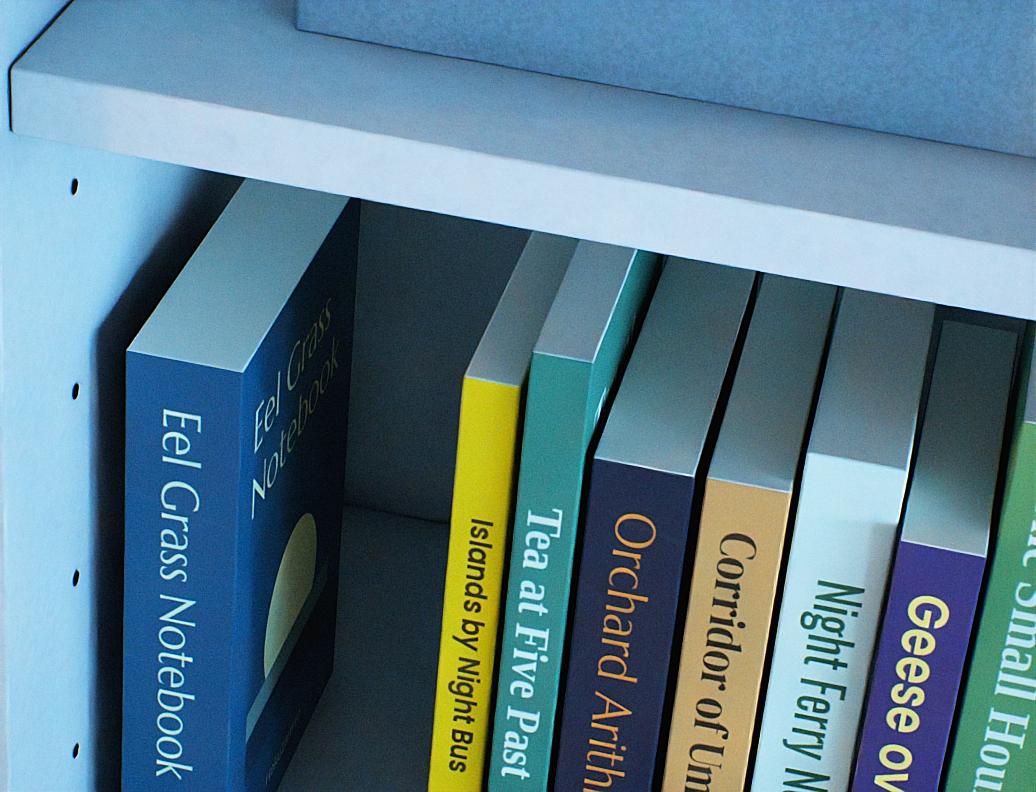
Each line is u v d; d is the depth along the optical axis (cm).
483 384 72.3
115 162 74.9
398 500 103.5
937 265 62.7
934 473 74.5
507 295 76.2
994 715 75.2
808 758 76.8
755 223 63.1
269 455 79.4
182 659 80.2
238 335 76.1
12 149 66.6
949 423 76.7
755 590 73.7
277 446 80.2
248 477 77.3
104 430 78.6
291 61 66.9
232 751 82.0
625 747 77.3
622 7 66.2
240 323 76.6
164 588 78.9
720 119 66.4
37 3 66.5
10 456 70.8
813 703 75.8
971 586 71.9
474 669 77.3
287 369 79.5
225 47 67.2
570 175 63.5
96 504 79.2
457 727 78.5
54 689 78.6
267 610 83.0
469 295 98.2
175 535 77.9
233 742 81.9
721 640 74.8
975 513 73.0
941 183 64.5
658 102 66.9
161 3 69.0
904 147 66.0
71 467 76.2
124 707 81.6
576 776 78.2
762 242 63.3
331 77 66.4
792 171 64.4
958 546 71.6
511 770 78.4
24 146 67.4
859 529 72.5
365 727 92.8
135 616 79.7
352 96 65.6
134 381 75.4
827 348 81.8
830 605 74.0
